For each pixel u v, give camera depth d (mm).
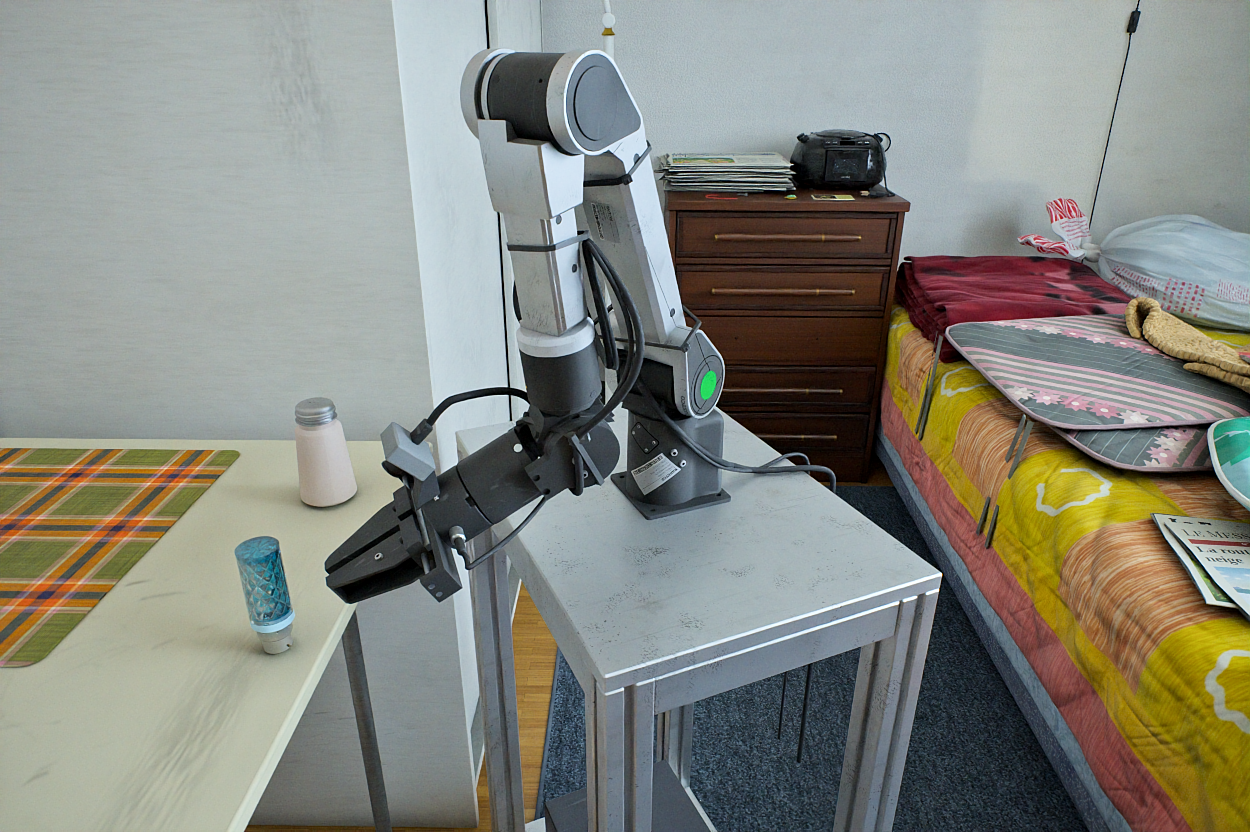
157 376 1046
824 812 1409
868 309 2236
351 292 997
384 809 1167
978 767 1497
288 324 1015
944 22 2336
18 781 545
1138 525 1267
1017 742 1551
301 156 931
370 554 643
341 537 814
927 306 2080
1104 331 1778
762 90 2416
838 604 648
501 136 531
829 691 1671
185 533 819
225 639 675
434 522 633
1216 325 2086
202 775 550
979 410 1700
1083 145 2469
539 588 706
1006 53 2367
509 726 1087
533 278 579
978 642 1810
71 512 851
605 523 755
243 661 651
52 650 662
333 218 960
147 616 701
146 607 712
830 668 1733
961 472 1713
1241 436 1317
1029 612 1408
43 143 929
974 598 1730
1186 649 1043
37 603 714
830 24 2341
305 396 1055
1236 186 2514
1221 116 2431
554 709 1623
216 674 638
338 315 1009
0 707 605
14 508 858
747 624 625
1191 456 1394
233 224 964
